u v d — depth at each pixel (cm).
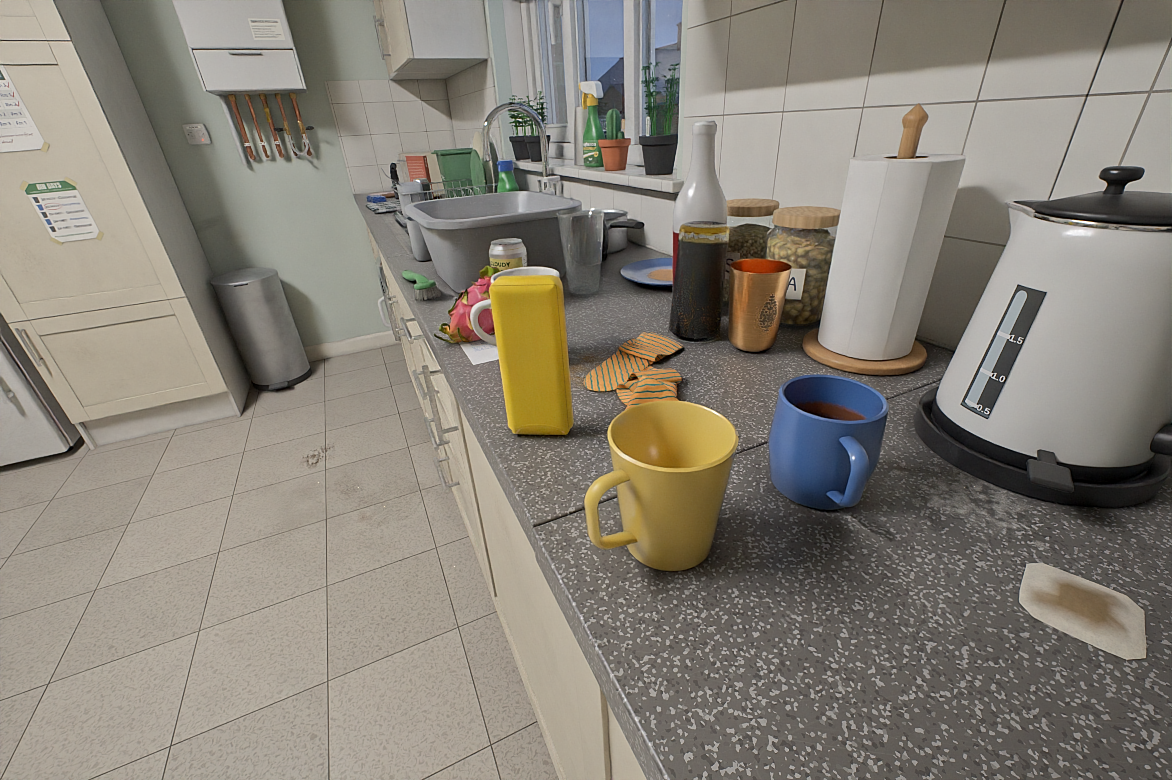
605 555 38.1
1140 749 25.1
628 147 136.1
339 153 268.5
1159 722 26.1
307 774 107.1
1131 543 36.6
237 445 224.6
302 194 269.0
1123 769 24.4
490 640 132.9
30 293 195.7
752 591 34.5
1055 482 36.8
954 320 65.3
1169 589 33.1
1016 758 25.0
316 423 238.3
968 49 56.8
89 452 225.6
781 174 84.7
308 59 247.2
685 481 31.0
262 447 222.1
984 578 34.5
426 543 165.4
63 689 126.8
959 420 45.2
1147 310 34.6
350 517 178.5
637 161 147.9
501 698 119.3
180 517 183.1
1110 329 35.8
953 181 52.7
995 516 39.6
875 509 41.0
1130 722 26.2
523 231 94.9
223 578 156.4
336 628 138.5
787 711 27.5
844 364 62.1
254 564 161.0
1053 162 52.5
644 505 33.1
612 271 109.6
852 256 58.7
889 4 63.1
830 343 64.7
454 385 66.4
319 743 112.5
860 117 70.0
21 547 173.3
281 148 252.4
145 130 222.1
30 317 198.2
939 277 65.7
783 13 76.9
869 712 27.3
